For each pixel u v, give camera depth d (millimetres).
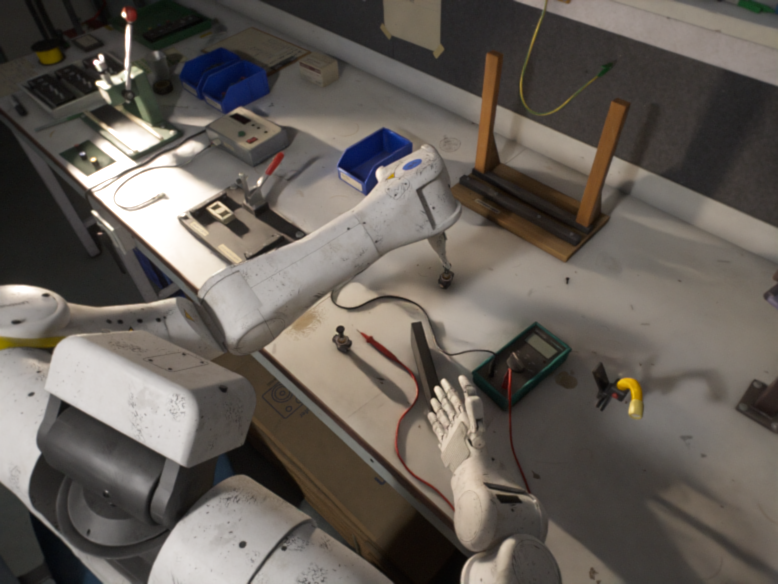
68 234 2562
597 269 1198
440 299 1157
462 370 1043
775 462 910
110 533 375
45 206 2698
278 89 1726
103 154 1525
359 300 1162
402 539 1441
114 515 379
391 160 1371
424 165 750
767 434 942
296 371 1053
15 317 504
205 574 343
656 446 934
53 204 2706
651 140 1237
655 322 1101
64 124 1634
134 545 378
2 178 2854
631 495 883
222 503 371
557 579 628
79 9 3064
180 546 353
